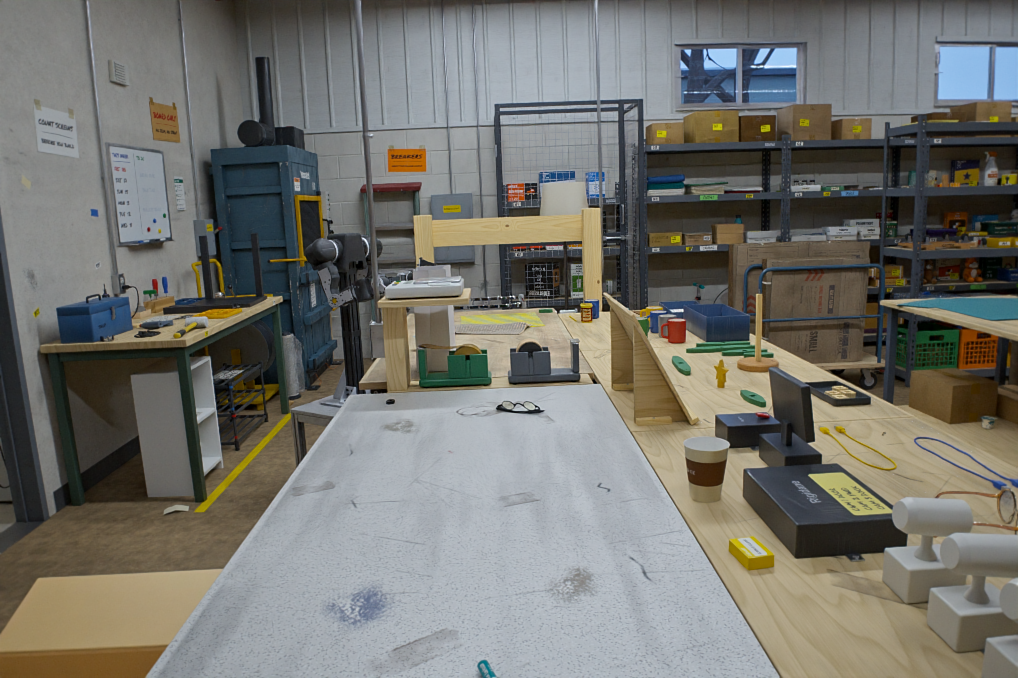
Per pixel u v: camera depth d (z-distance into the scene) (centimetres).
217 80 573.5
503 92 634.9
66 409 337.7
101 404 384.7
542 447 164.0
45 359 336.3
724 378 222.3
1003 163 653.8
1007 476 144.3
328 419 316.8
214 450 390.8
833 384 218.0
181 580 167.2
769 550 115.1
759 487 131.9
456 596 102.3
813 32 630.6
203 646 91.7
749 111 642.0
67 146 359.9
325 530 125.3
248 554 117.1
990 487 139.5
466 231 392.1
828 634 95.5
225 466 395.6
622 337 225.2
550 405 197.8
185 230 504.0
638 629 92.4
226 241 541.3
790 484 131.5
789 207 609.7
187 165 510.7
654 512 127.3
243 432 457.1
